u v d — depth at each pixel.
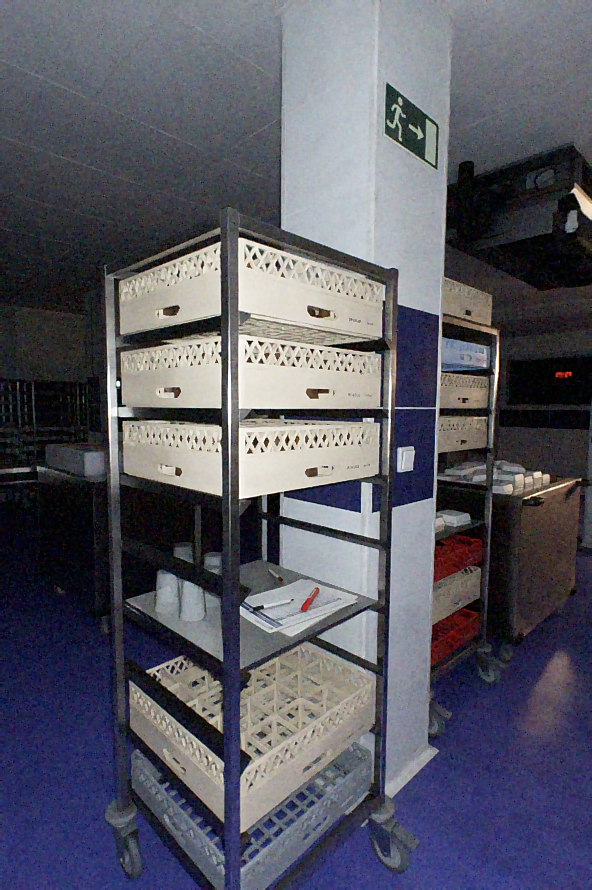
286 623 1.167
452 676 2.355
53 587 3.268
